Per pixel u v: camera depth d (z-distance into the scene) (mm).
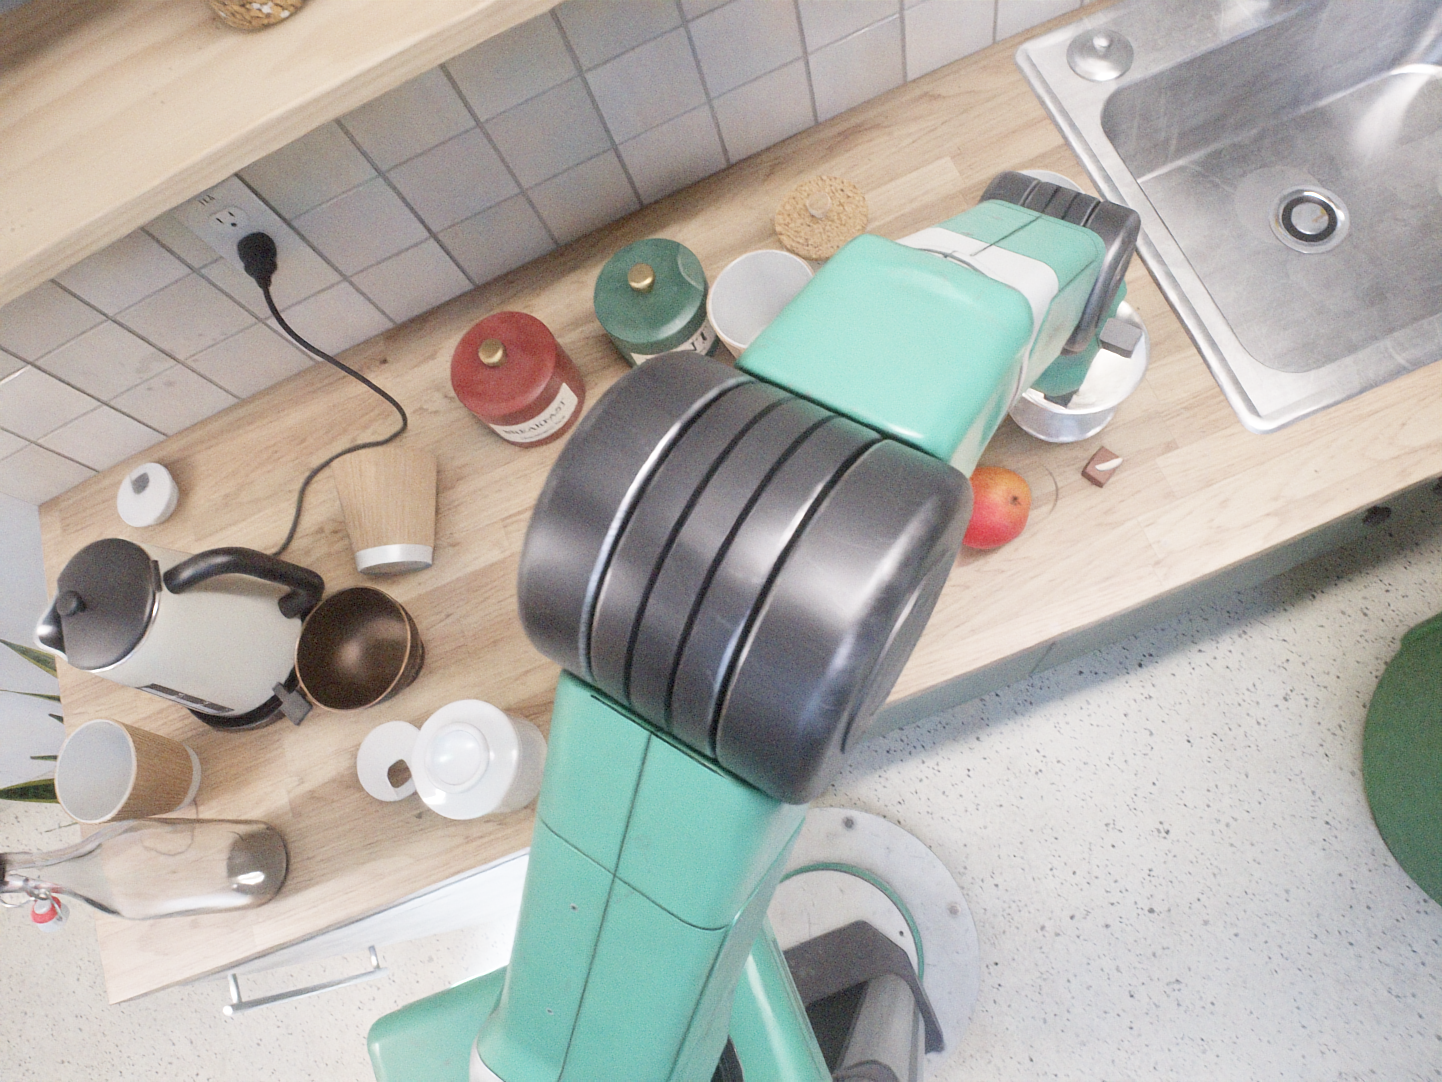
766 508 223
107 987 963
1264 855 1537
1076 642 1329
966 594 868
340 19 559
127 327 947
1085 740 1651
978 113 995
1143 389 880
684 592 224
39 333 906
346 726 977
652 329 912
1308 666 1596
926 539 219
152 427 1104
